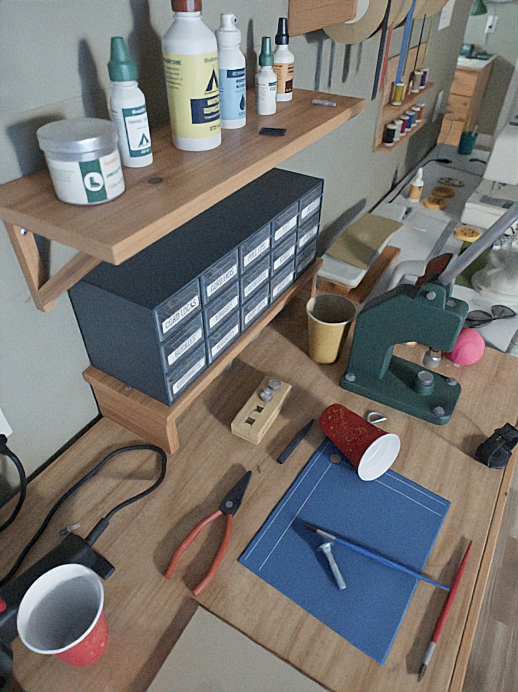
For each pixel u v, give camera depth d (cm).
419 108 160.3
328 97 77.2
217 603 55.5
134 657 51.3
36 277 55.7
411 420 76.6
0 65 45.7
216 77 53.9
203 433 74.5
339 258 120.4
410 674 50.2
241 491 65.6
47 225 43.3
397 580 57.4
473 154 213.4
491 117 430.1
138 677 49.9
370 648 51.9
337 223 145.7
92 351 68.6
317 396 80.6
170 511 64.3
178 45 50.1
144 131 51.6
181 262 62.1
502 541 153.2
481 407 78.8
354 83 119.1
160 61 62.6
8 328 57.1
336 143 122.8
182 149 57.8
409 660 51.2
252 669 49.8
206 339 67.5
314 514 64.0
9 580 57.4
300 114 69.8
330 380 83.5
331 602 55.5
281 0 80.6
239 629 53.4
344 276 114.7
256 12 76.0
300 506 64.9
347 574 57.9
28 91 48.9
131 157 52.6
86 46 52.7
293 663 51.0
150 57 60.9
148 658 51.2
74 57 51.9
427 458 71.1
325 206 132.0
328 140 117.8
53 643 49.5
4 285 54.5
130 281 58.7
